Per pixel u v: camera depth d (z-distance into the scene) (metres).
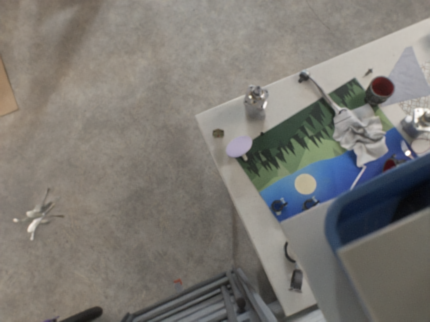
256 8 2.441
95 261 2.082
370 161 1.425
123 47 2.392
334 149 1.438
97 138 2.251
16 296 2.045
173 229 2.115
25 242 2.113
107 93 2.319
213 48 2.378
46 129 2.270
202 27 2.415
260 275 2.048
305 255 0.737
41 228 2.130
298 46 2.371
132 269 2.068
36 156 2.231
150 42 2.397
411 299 0.441
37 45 2.407
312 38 2.382
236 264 2.064
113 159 2.218
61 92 2.326
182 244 2.095
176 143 2.234
